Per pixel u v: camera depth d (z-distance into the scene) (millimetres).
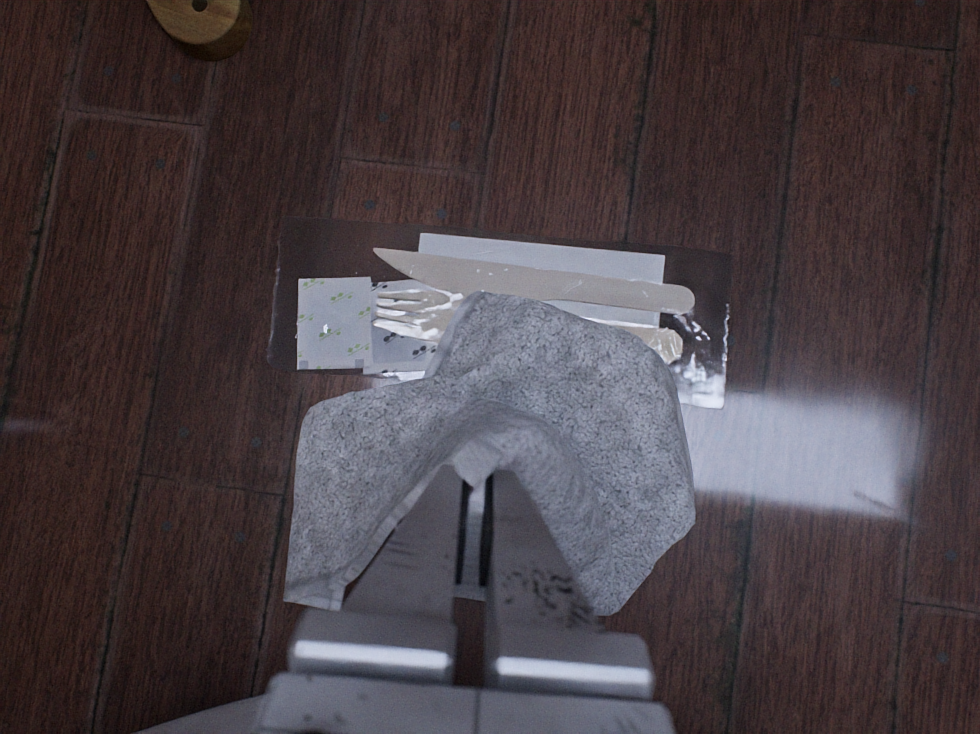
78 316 425
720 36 423
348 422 383
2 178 436
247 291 422
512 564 171
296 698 121
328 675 134
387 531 283
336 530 371
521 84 426
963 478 393
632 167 418
